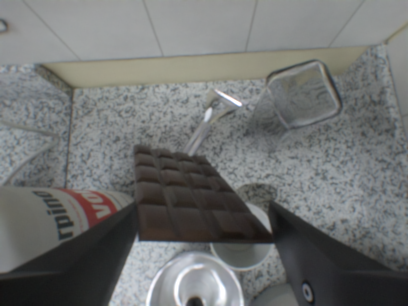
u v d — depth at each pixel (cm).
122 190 34.2
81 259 7.3
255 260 27.4
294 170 34.4
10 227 12.3
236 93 37.0
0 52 27.1
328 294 7.4
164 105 36.8
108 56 28.9
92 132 36.1
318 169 34.4
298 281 9.2
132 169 34.8
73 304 7.1
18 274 5.8
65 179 34.7
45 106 37.1
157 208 10.8
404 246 26.6
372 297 5.7
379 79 29.1
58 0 20.6
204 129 33.4
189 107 36.7
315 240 8.3
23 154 35.5
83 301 7.5
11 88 33.4
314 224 32.8
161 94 37.2
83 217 18.7
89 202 21.1
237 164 34.7
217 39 26.7
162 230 9.5
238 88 37.2
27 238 12.8
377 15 24.3
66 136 36.0
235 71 35.5
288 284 30.4
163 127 36.1
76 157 35.3
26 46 26.3
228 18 23.7
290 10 23.0
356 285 6.2
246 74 36.6
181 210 11.3
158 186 13.1
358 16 24.3
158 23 23.8
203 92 37.2
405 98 26.7
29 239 13.0
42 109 37.0
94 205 21.5
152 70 34.1
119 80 36.5
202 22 24.0
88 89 37.6
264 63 33.8
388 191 28.6
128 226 10.5
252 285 31.3
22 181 34.7
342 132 35.5
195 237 10.0
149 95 37.2
